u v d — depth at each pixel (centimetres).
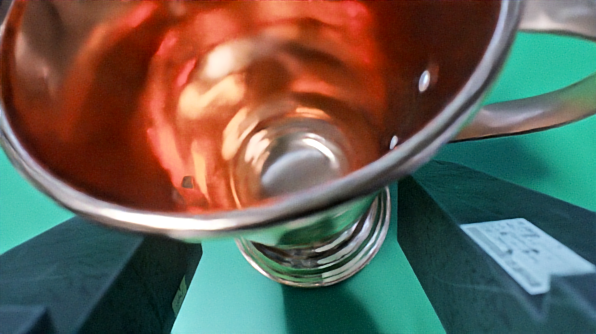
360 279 16.6
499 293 5.7
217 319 16.8
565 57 19.3
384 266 16.7
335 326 16.0
